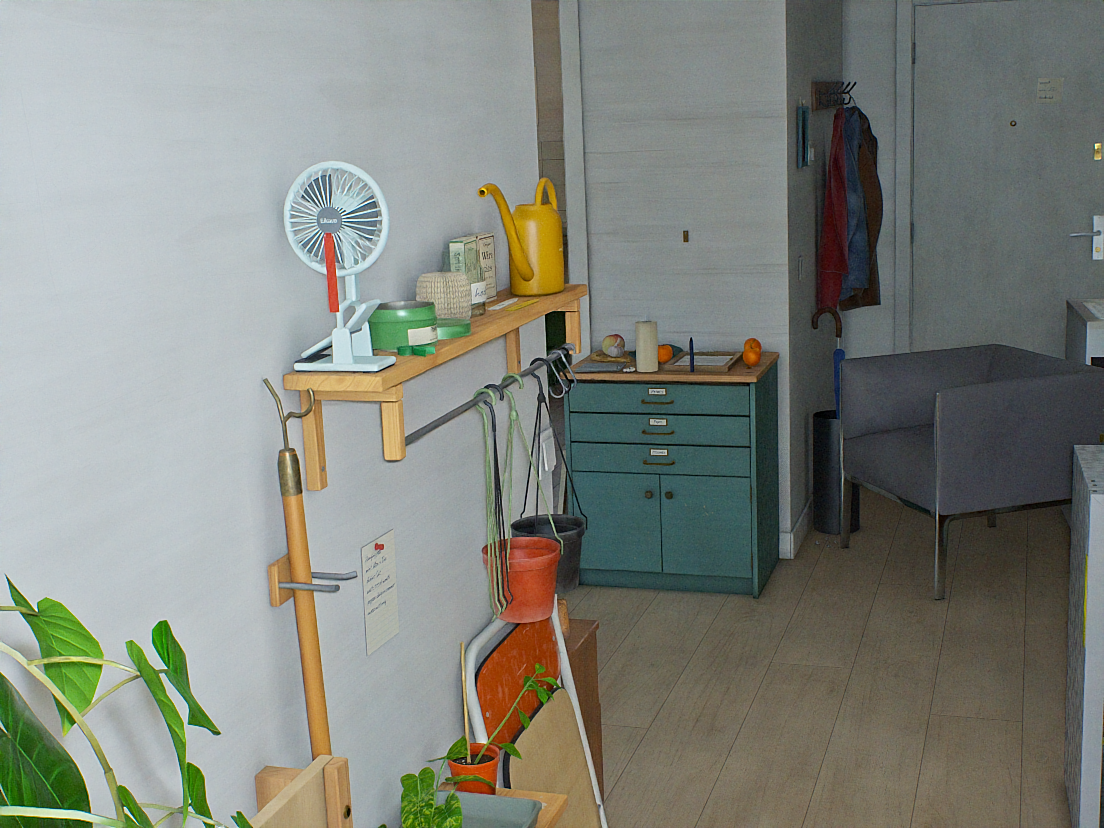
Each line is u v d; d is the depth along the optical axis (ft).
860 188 20.123
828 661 14.969
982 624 15.808
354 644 6.453
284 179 5.755
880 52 21.783
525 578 7.200
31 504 4.341
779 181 17.404
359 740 6.524
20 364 4.279
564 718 8.679
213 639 5.331
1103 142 21.135
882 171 22.125
